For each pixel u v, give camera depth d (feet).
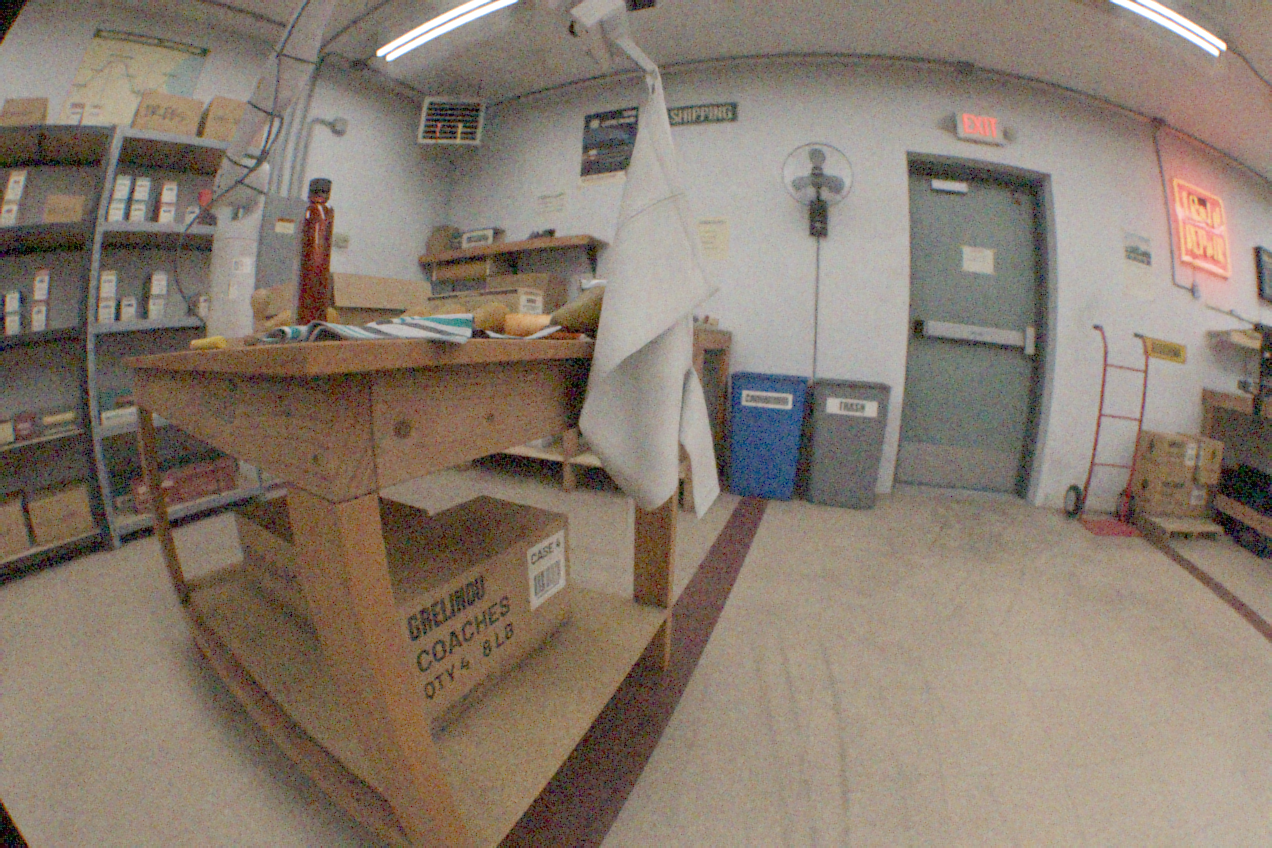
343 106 7.166
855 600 4.694
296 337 0.910
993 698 2.820
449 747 1.830
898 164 7.591
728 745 2.723
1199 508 5.113
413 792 1.046
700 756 2.621
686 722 2.959
